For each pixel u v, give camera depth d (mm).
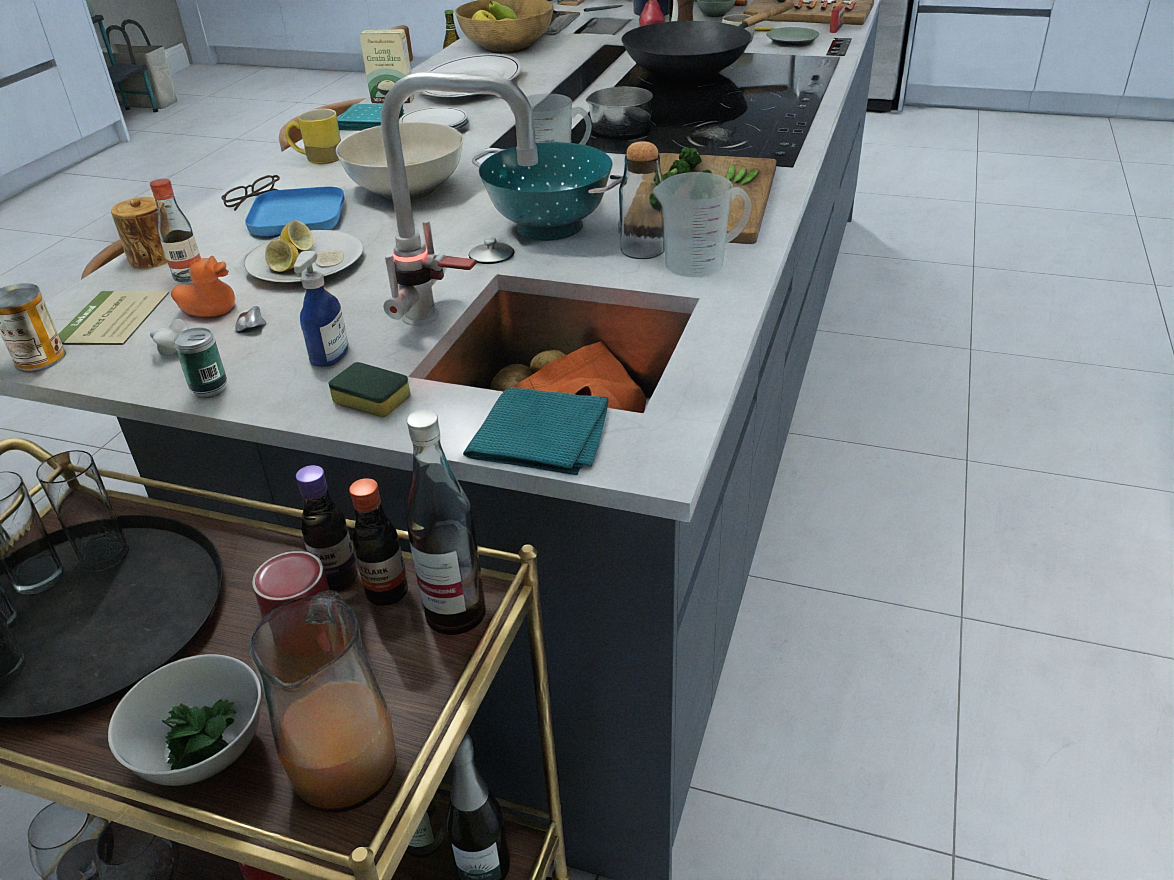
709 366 1394
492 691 1522
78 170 4746
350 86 5689
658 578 1259
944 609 2230
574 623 1364
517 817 1587
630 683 1402
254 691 1050
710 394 1337
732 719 2010
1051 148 4479
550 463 1208
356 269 1690
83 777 978
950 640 2156
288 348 1482
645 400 1642
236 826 927
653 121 2234
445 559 1093
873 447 2727
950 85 4873
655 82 2471
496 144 2163
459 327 1545
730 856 1769
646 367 1671
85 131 4776
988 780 1873
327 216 1875
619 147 2108
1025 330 3200
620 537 1238
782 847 1779
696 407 1313
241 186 1919
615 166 2030
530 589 1222
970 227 3841
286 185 2017
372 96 2424
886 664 2109
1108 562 2331
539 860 1483
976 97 4918
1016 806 1827
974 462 2656
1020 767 1893
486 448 1239
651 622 1312
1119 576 2292
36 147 4525
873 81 4851
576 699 1465
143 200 1716
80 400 1409
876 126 4804
